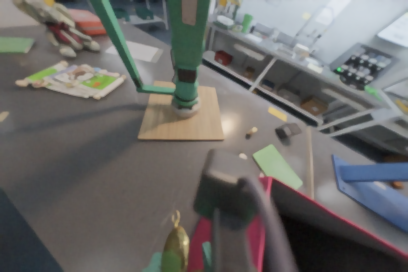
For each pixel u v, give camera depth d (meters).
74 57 0.597
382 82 1.525
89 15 0.742
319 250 0.230
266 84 2.112
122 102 0.500
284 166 0.480
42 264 0.677
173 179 0.370
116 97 0.508
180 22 0.195
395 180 0.383
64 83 0.476
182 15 0.183
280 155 0.509
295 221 0.297
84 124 0.409
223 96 0.683
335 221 0.172
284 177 0.451
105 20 0.245
